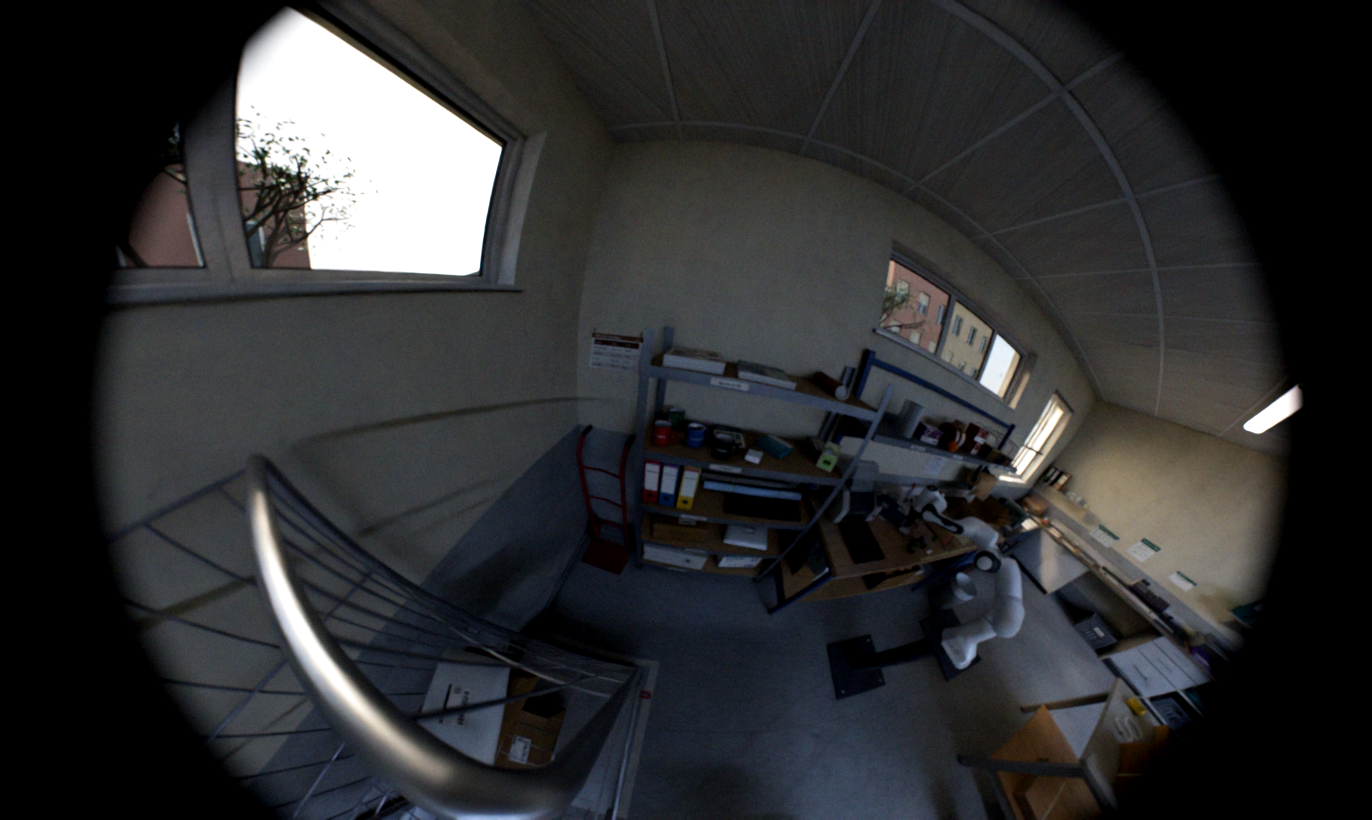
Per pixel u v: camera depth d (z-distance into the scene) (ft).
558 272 2.473
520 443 2.770
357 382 0.540
